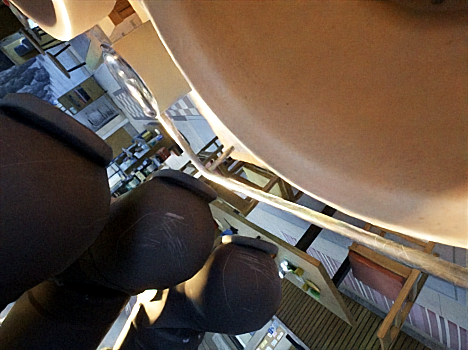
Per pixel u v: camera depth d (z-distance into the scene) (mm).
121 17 692
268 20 128
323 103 131
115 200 56
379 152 110
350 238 191
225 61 124
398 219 88
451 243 73
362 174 106
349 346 3295
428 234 78
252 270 60
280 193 1787
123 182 3949
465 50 103
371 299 3411
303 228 3335
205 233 50
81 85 5960
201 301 61
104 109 6706
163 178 53
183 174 52
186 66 117
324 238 3063
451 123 98
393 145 108
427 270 149
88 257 55
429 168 93
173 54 113
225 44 123
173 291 71
